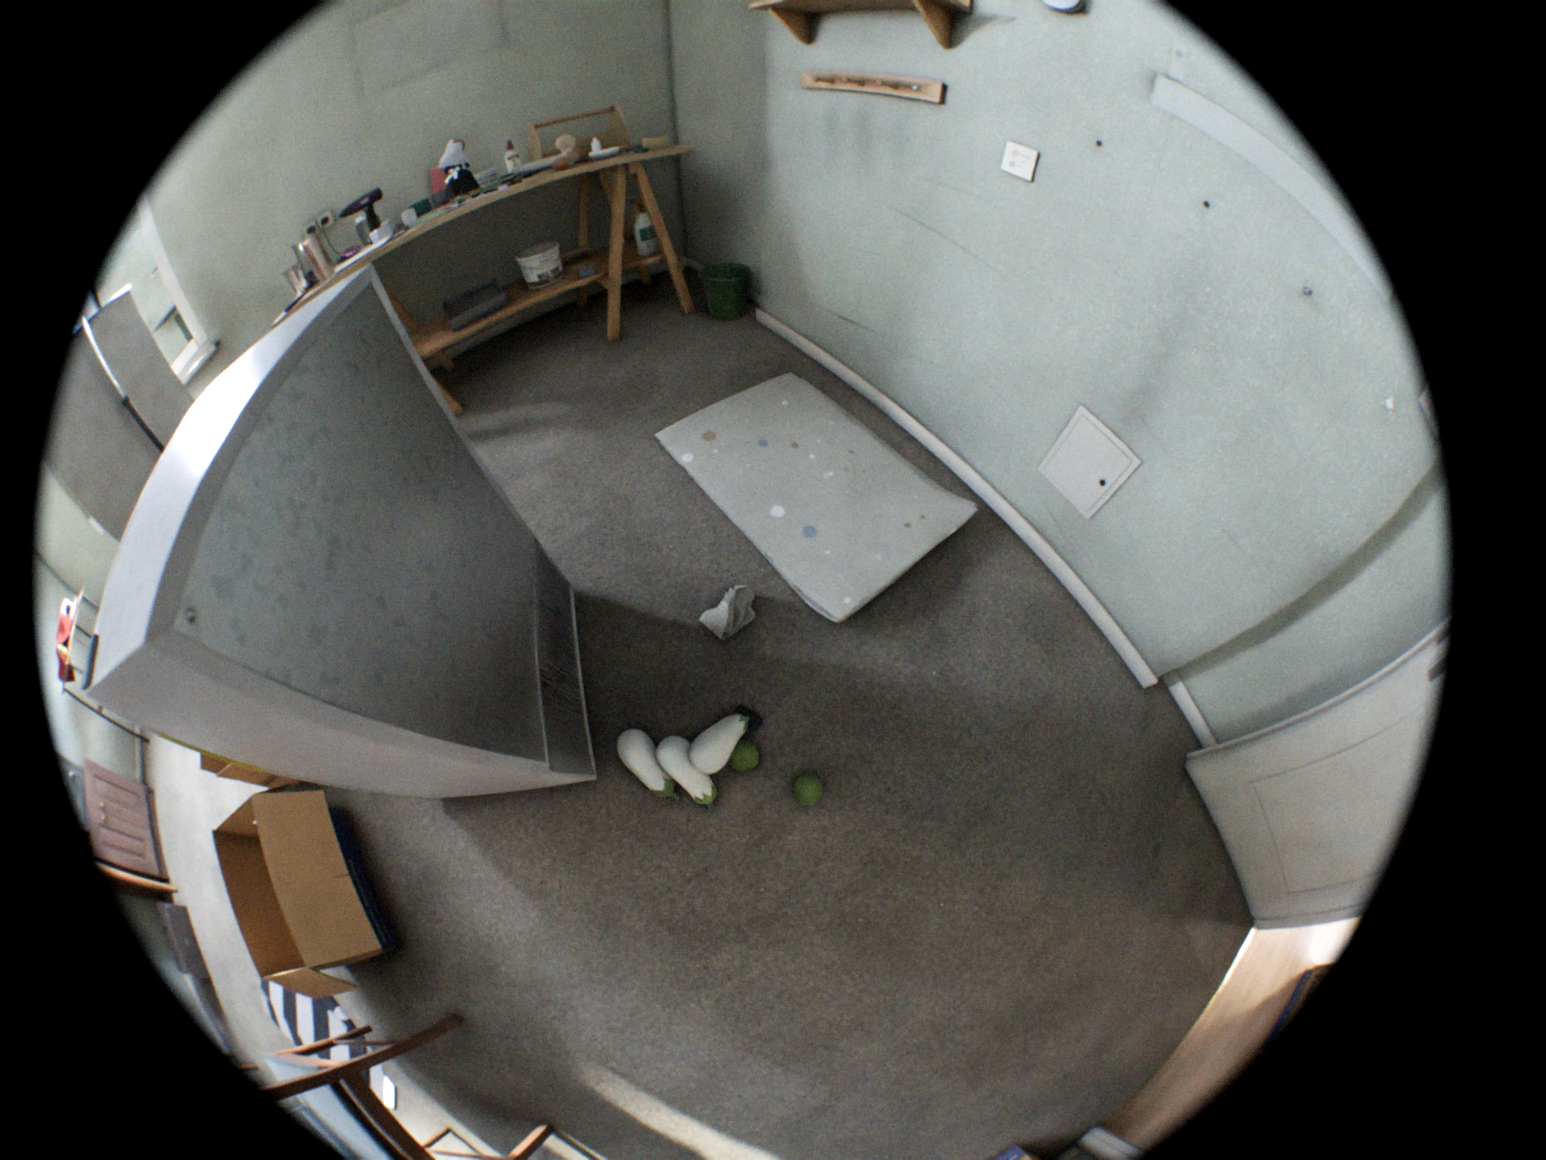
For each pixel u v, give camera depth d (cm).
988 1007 49.6
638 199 123.4
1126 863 61.7
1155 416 57.7
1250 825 44.4
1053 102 30.6
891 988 56.1
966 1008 50.6
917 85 48.0
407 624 34.6
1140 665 83.9
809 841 74.2
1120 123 23.4
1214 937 36.8
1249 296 24.5
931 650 94.0
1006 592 101.1
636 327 165.8
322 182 57.4
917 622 97.5
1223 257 25.1
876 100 59.5
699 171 142.7
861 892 68.2
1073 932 55.6
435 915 60.1
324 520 24.3
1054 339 70.7
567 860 71.2
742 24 62.8
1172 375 49.5
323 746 24.0
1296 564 34.2
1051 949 54.6
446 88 59.9
